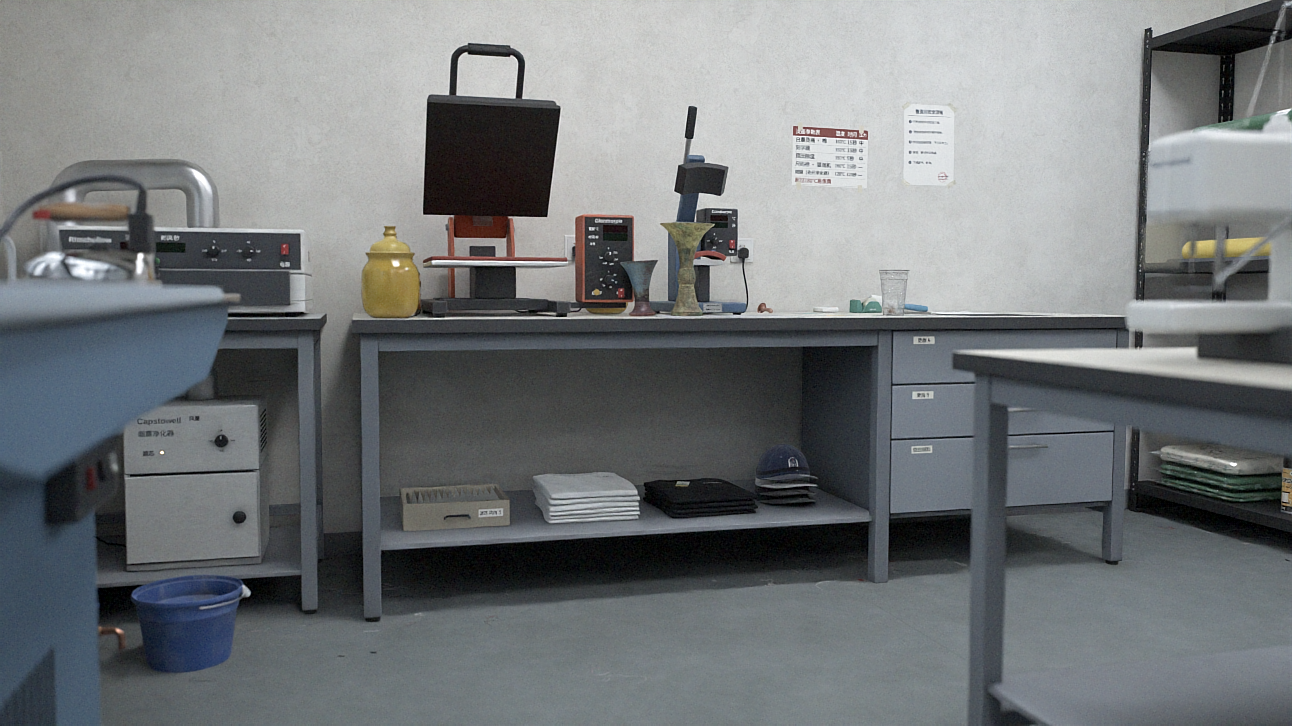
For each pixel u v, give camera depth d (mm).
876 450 3178
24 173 3188
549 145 3158
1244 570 3367
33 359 752
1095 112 4163
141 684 2366
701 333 3012
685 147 3473
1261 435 1192
